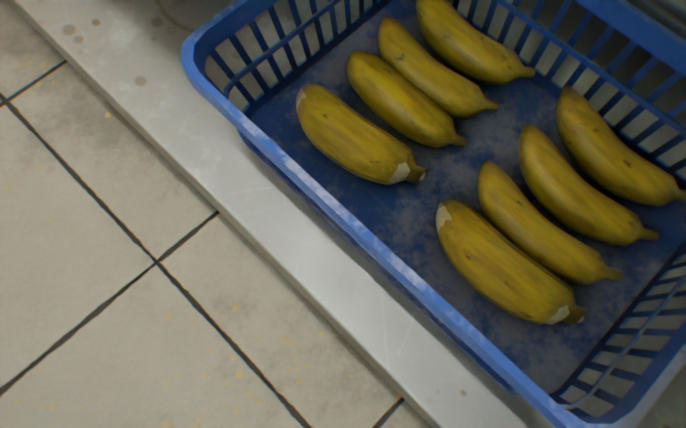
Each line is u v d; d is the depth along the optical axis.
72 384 0.626
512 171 0.479
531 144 0.446
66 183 0.716
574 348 0.425
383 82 0.468
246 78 0.515
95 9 0.540
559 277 0.427
